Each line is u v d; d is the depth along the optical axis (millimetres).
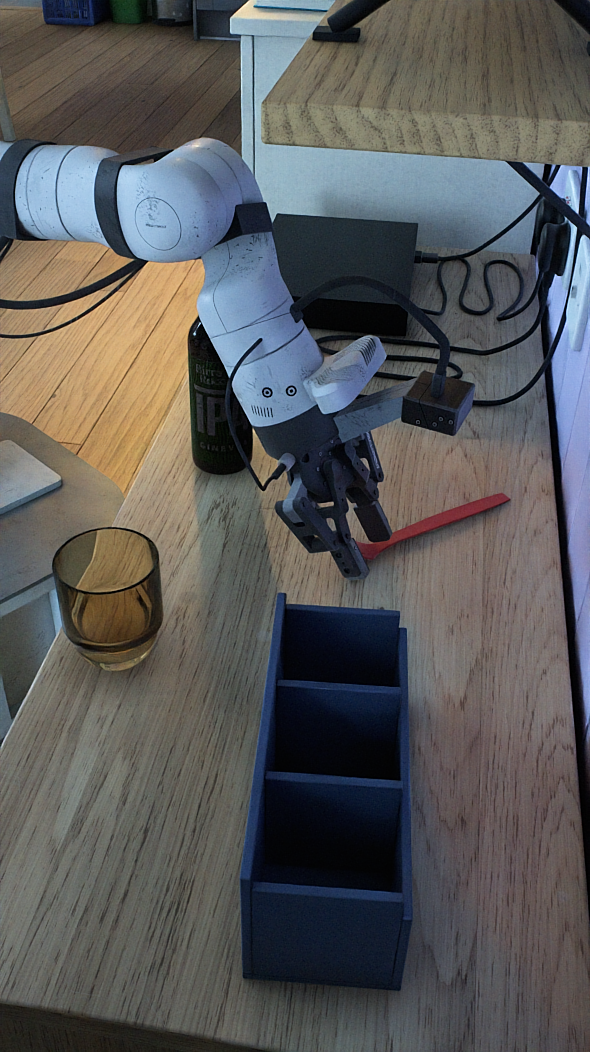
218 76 4607
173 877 608
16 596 1272
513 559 860
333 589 824
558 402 1058
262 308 717
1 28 5402
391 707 619
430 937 579
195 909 591
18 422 1589
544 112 535
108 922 583
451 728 707
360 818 574
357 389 720
